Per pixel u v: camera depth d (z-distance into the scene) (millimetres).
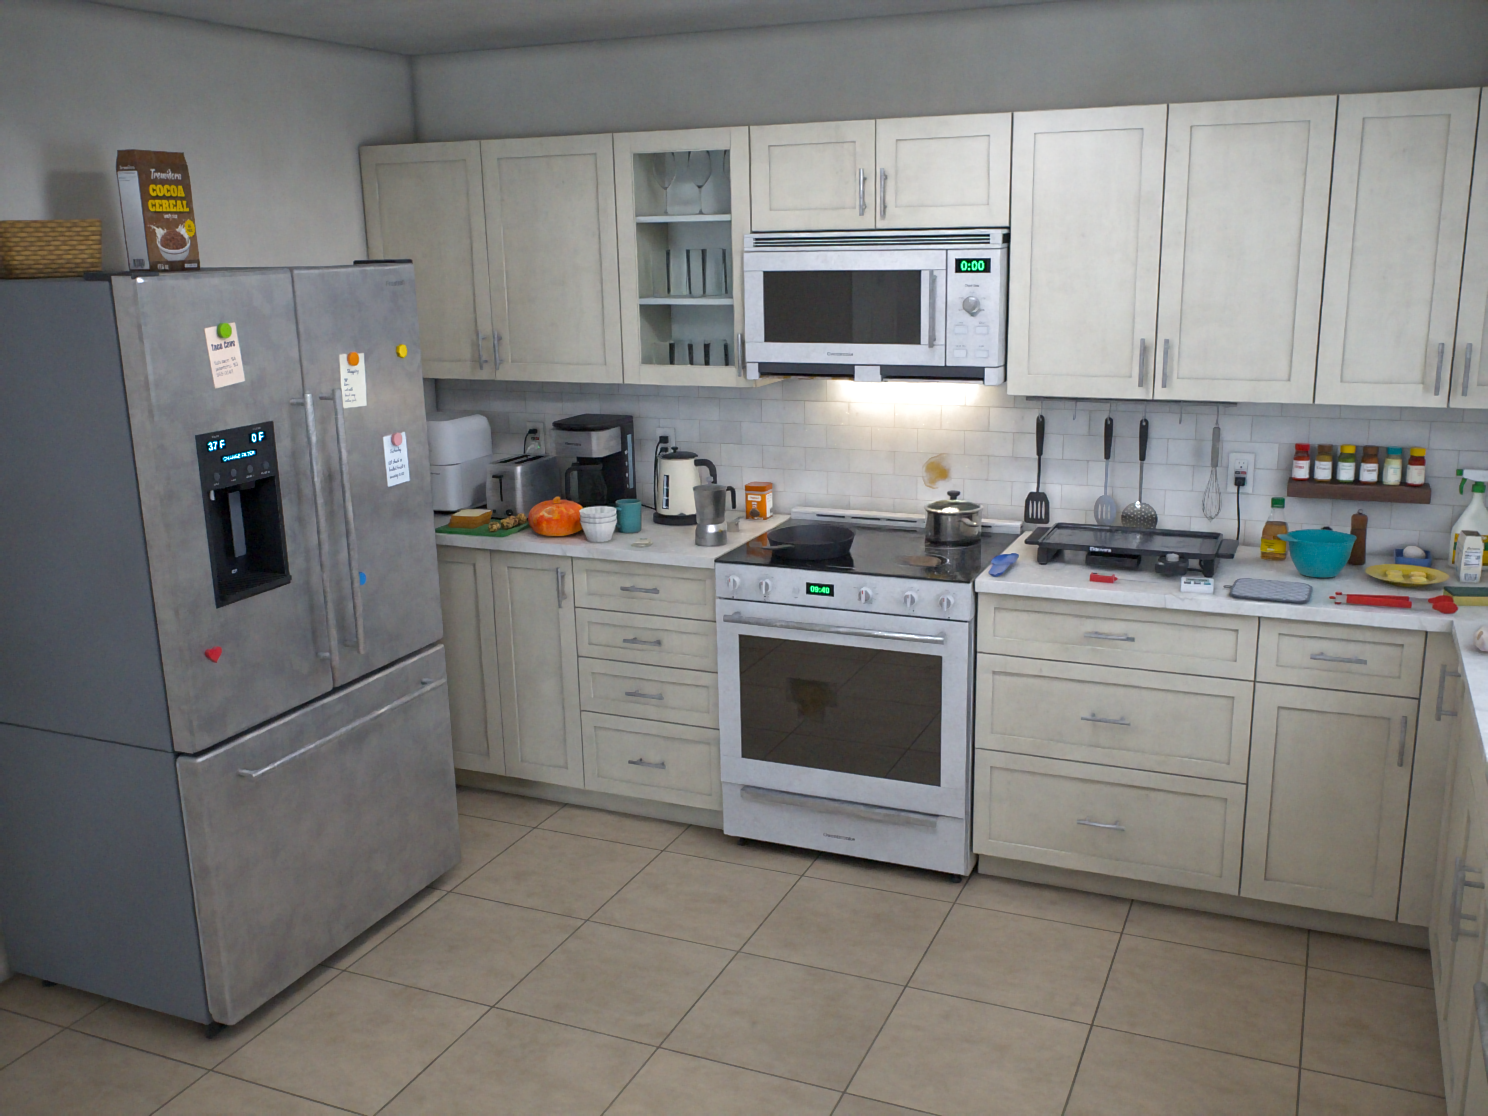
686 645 4066
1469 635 3047
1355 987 3313
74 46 3444
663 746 4184
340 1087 3007
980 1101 2913
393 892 3647
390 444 3488
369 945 3606
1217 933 3577
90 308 2783
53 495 2955
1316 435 3779
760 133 3890
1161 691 3524
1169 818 3595
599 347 4269
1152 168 3494
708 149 3968
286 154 4153
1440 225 3267
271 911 3219
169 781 3021
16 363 2906
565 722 4303
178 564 2875
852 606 3760
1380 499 3659
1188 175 3469
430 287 4469
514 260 4318
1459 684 3129
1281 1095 2912
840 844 3955
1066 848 3731
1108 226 3578
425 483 3636
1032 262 3677
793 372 3944
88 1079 3055
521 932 3656
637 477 4677
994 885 3861
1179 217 3496
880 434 4288
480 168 4281
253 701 3110
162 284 2779
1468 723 2958
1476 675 2782
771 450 4452
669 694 4131
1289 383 3484
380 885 3593
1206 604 3389
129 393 2795
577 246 4217
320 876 3370
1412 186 3278
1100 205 3573
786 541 4055
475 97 4593
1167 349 3549
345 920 3472
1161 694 3526
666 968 3463
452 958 3533
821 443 4376
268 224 4107
